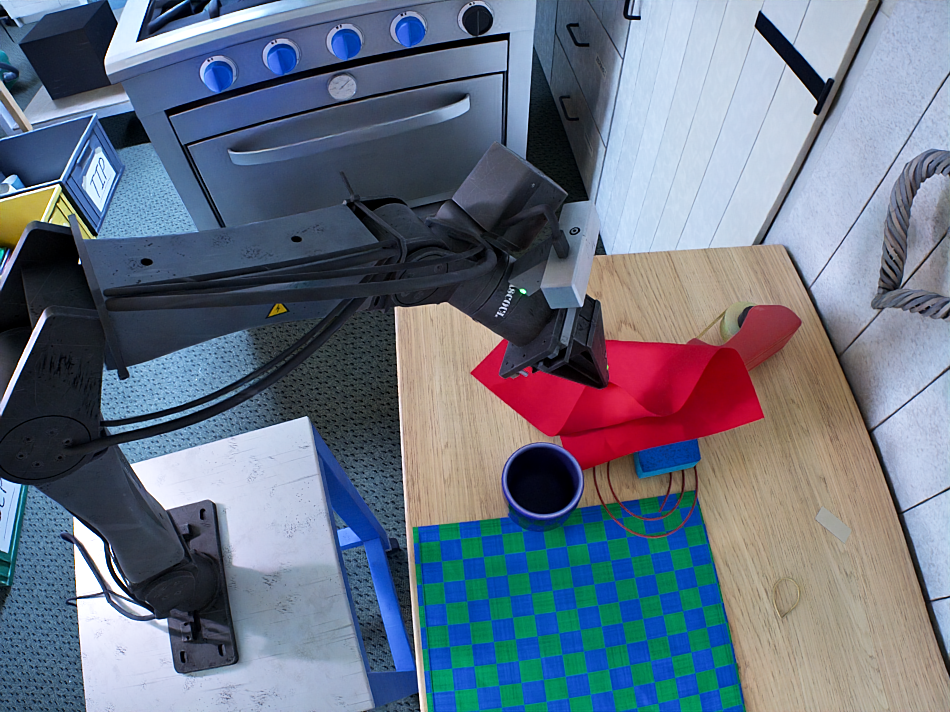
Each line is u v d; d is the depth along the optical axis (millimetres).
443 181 1472
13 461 242
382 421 1428
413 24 1048
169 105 1032
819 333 662
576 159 1836
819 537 531
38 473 260
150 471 631
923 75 436
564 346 447
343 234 340
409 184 1445
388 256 333
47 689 1049
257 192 1309
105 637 526
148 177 1955
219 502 613
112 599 549
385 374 1498
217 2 951
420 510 559
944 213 447
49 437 250
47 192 1561
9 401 219
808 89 613
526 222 419
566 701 462
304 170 1302
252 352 1538
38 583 1182
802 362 641
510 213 407
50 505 1294
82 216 1721
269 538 593
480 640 492
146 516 376
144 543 385
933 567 486
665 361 569
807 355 646
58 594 1172
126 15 987
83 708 1034
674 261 722
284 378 1495
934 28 410
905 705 432
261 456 643
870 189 553
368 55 1098
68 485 289
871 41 505
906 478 535
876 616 482
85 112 1871
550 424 601
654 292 696
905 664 453
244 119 1132
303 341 304
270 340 1558
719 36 804
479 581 521
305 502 615
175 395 1469
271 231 324
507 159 396
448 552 536
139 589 429
